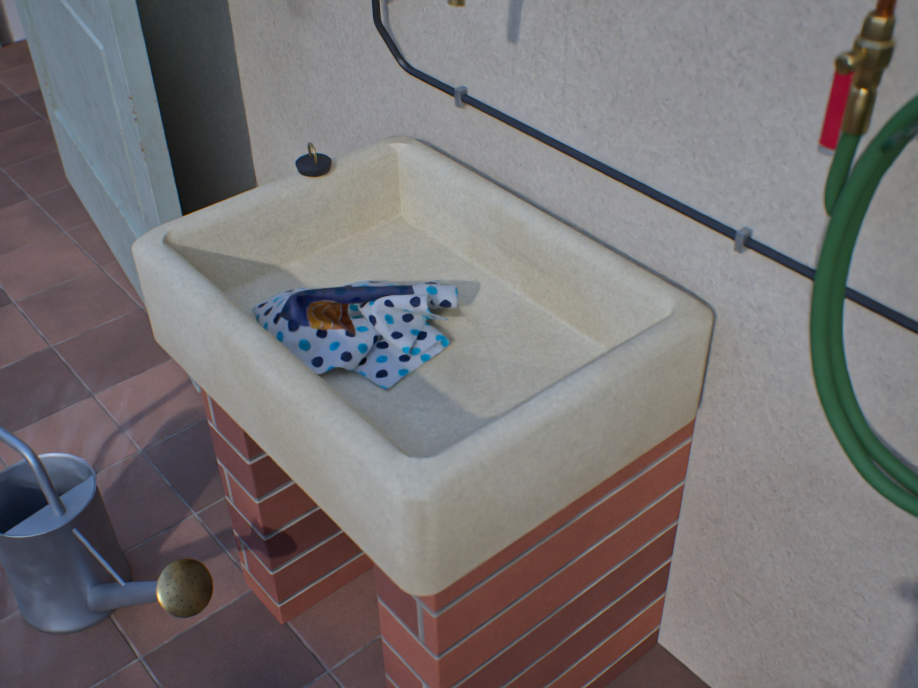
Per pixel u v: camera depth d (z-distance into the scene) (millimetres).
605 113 1155
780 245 1040
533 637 1246
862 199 866
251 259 1323
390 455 933
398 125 1498
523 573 1151
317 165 1323
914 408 996
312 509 1485
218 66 1885
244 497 1436
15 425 1934
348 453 955
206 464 1845
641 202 1170
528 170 1306
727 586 1347
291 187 1317
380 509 952
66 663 1530
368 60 1487
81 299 2242
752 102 993
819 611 1227
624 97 1122
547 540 1150
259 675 1508
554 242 1214
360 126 1582
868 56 834
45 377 2041
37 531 1442
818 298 912
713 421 1232
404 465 923
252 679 1503
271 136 1836
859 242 965
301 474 1083
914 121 730
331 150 1686
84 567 1515
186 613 1255
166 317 1225
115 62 1594
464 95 1330
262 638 1557
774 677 1351
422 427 1121
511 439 955
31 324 2178
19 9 2330
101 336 2139
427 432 1115
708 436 1251
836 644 1228
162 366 2059
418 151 1375
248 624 1578
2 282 2298
